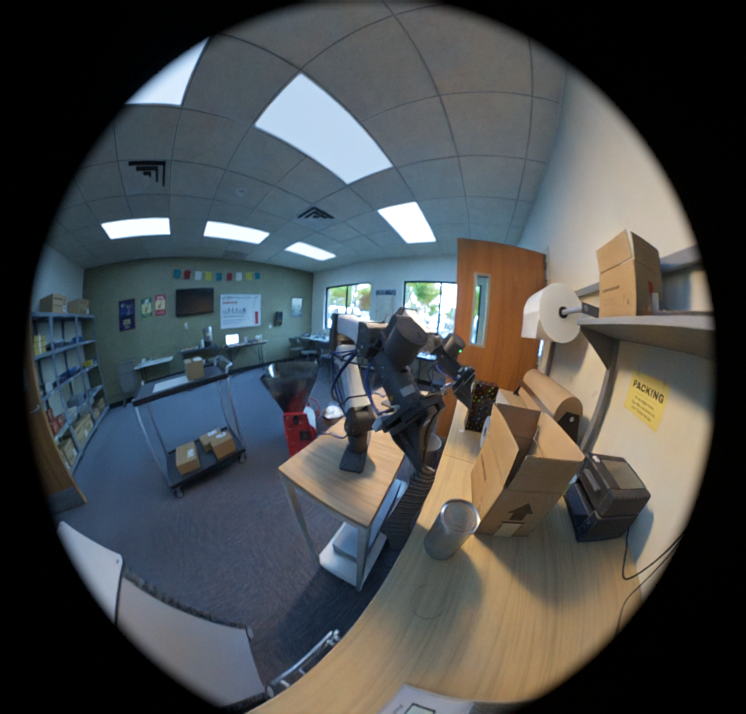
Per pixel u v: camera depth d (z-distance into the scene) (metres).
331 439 0.570
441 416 1.669
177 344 2.274
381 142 0.729
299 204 1.598
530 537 0.184
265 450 1.570
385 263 3.867
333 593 0.504
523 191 0.754
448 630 0.074
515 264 1.049
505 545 0.195
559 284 0.487
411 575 0.186
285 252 3.237
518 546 0.179
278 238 2.493
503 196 0.966
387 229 2.362
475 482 0.357
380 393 0.985
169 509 0.517
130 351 1.243
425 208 1.643
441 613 0.107
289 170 0.968
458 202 1.355
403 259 3.604
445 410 1.639
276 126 0.428
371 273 4.130
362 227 2.344
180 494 0.671
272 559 0.615
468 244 1.205
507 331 1.228
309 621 0.316
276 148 0.649
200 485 0.888
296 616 0.324
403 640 0.072
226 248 2.335
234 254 2.730
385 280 3.967
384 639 0.076
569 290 0.456
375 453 0.521
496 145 0.444
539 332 0.674
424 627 0.089
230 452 1.226
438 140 0.611
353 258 3.916
